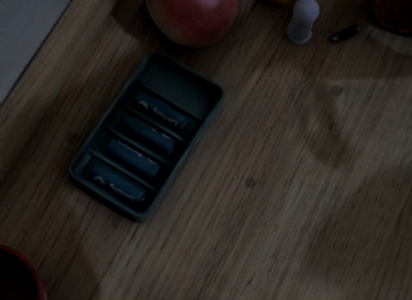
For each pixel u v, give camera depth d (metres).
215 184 0.684
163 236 0.665
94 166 0.679
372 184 0.693
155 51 0.702
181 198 0.678
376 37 0.747
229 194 0.682
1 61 0.597
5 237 0.655
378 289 0.660
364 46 0.743
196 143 0.687
